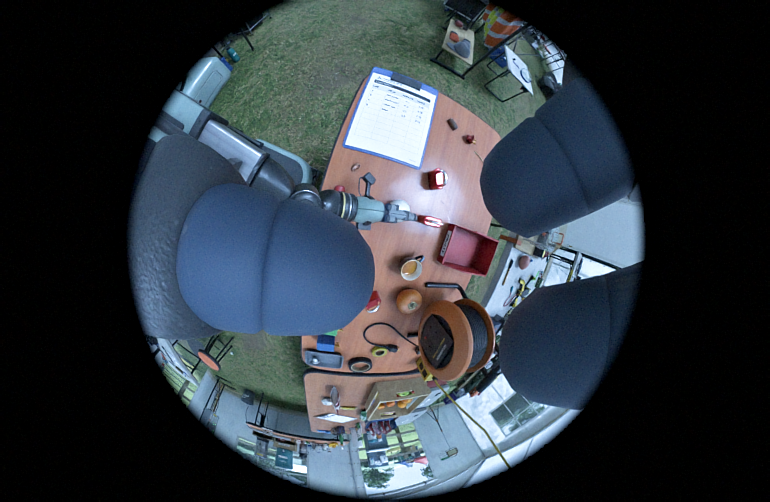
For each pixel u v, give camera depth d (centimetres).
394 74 31.5
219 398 86.3
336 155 36.4
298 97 79.4
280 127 83.6
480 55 89.1
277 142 86.4
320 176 101.0
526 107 119.5
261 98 70.3
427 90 35.3
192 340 93.4
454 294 56.1
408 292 45.9
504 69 97.3
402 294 46.1
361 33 65.4
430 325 42.6
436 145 41.0
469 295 160.3
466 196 47.1
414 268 45.9
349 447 126.8
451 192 45.6
